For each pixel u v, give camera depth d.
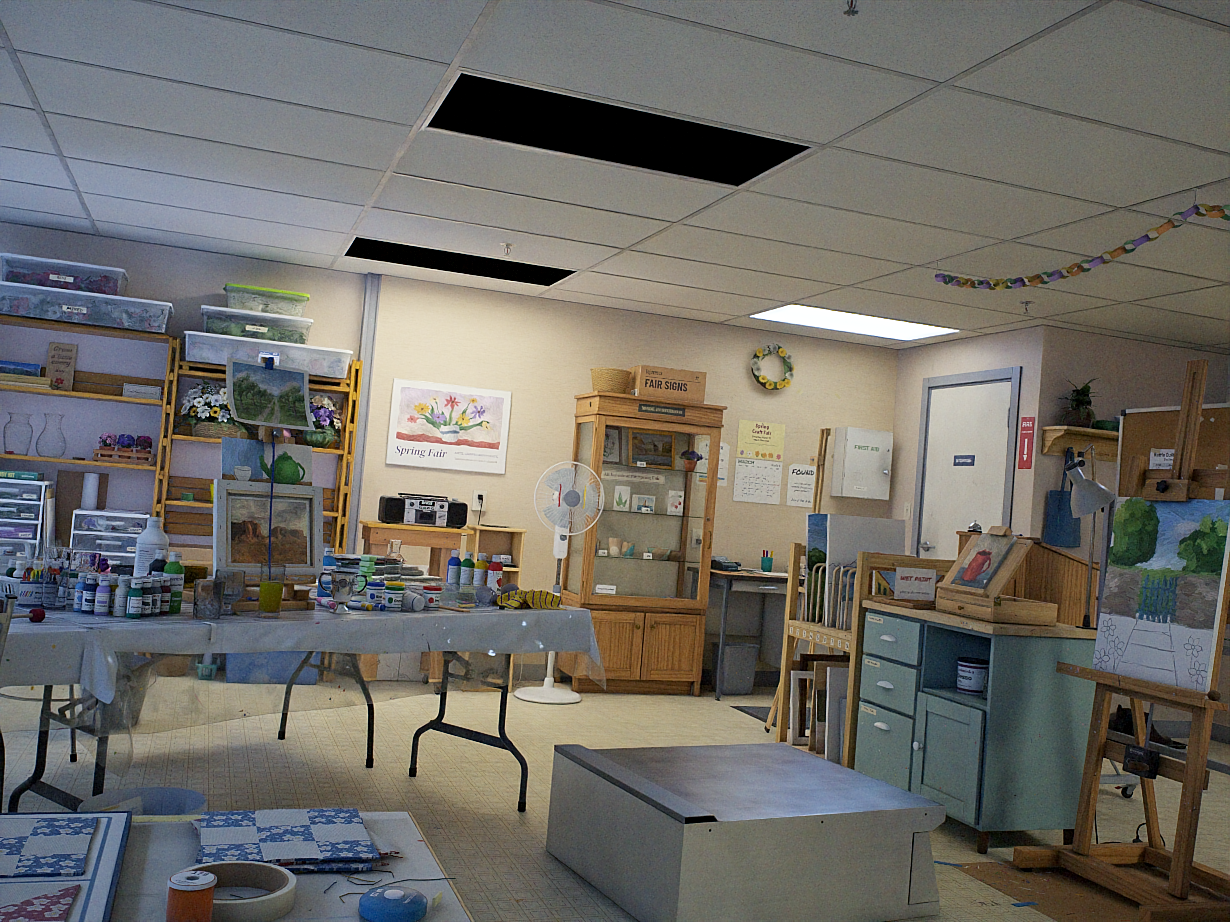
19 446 5.905
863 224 4.512
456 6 2.787
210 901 0.763
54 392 5.695
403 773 4.349
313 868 0.914
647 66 3.069
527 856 3.478
